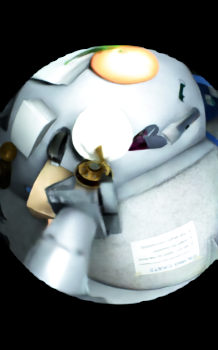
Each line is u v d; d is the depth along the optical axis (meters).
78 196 0.092
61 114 0.119
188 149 0.227
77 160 0.223
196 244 0.084
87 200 0.087
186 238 0.120
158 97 0.111
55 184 0.117
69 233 0.054
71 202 0.088
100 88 0.095
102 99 0.116
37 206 0.114
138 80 0.055
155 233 0.188
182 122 0.132
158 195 0.251
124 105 0.131
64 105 0.105
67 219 0.068
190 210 0.159
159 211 0.221
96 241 0.277
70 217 0.072
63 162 0.219
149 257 0.145
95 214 0.092
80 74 0.056
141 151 0.228
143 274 0.105
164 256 0.123
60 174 0.211
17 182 0.234
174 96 0.099
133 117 0.153
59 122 0.132
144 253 0.163
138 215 0.255
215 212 0.090
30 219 0.363
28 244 0.178
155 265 0.114
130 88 0.099
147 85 0.090
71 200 0.087
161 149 0.228
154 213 0.227
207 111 0.135
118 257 0.192
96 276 0.147
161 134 0.183
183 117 0.128
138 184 0.297
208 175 0.156
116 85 0.093
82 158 0.221
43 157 0.187
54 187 0.101
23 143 0.083
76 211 0.085
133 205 0.286
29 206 0.096
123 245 0.216
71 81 0.062
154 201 0.249
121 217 0.286
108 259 0.200
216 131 0.143
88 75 0.063
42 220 0.172
